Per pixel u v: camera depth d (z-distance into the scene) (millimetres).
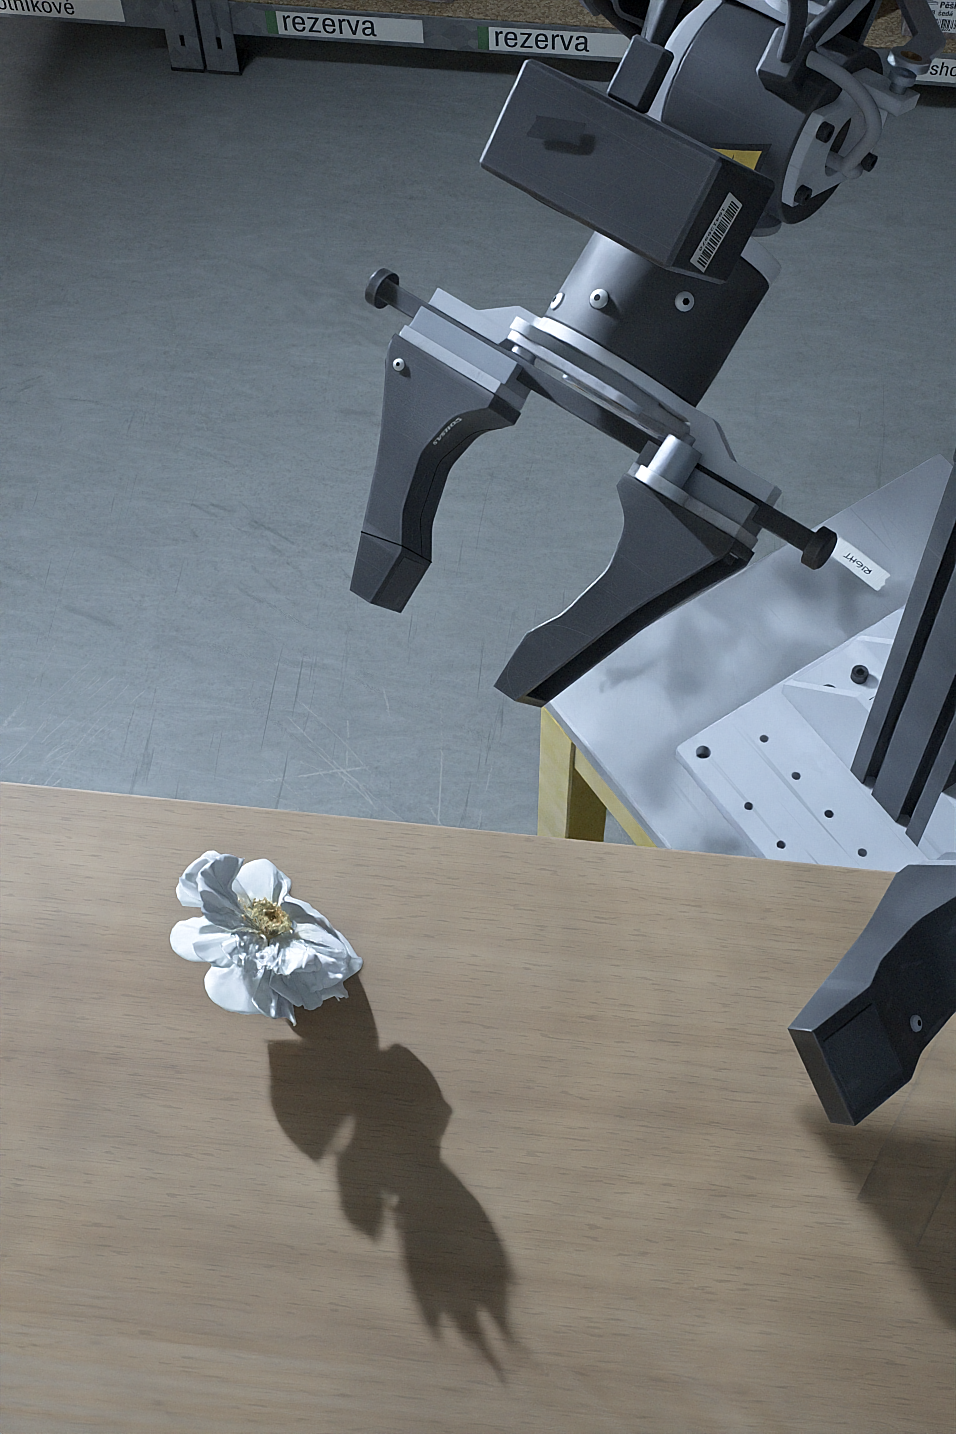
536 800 1621
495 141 515
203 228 1958
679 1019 626
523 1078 617
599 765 1106
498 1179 600
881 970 441
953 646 915
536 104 509
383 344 1878
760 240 1942
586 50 1986
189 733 1657
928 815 1030
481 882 652
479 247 1941
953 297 1901
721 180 493
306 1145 606
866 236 1944
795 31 529
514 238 1947
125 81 2068
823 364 1859
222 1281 585
